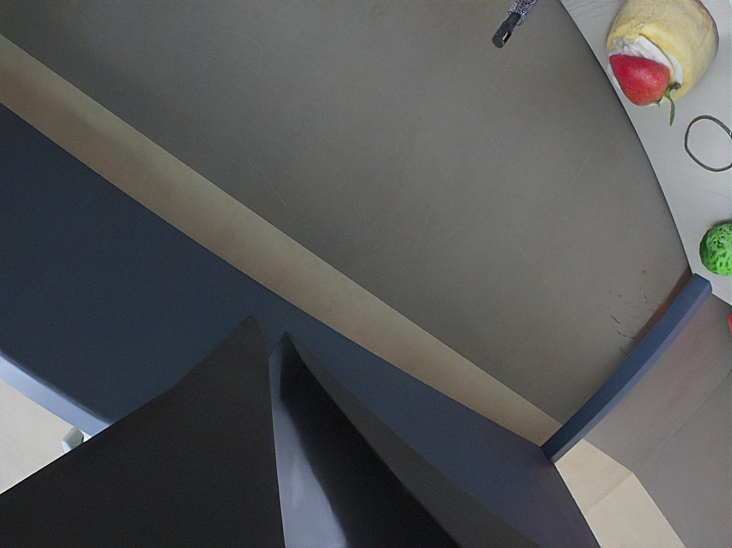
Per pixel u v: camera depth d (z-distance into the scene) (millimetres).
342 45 243
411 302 355
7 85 209
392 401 306
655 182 318
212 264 276
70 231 180
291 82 252
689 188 262
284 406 52
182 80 239
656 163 286
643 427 570
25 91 216
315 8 228
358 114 268
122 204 242
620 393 412
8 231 141
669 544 511
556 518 328
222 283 266
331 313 351
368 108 267
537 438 507
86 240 186
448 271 343
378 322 362
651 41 146
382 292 346
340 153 281
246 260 316
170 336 187
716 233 233
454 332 379
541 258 347
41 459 440
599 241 346
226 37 230
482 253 337
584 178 309
